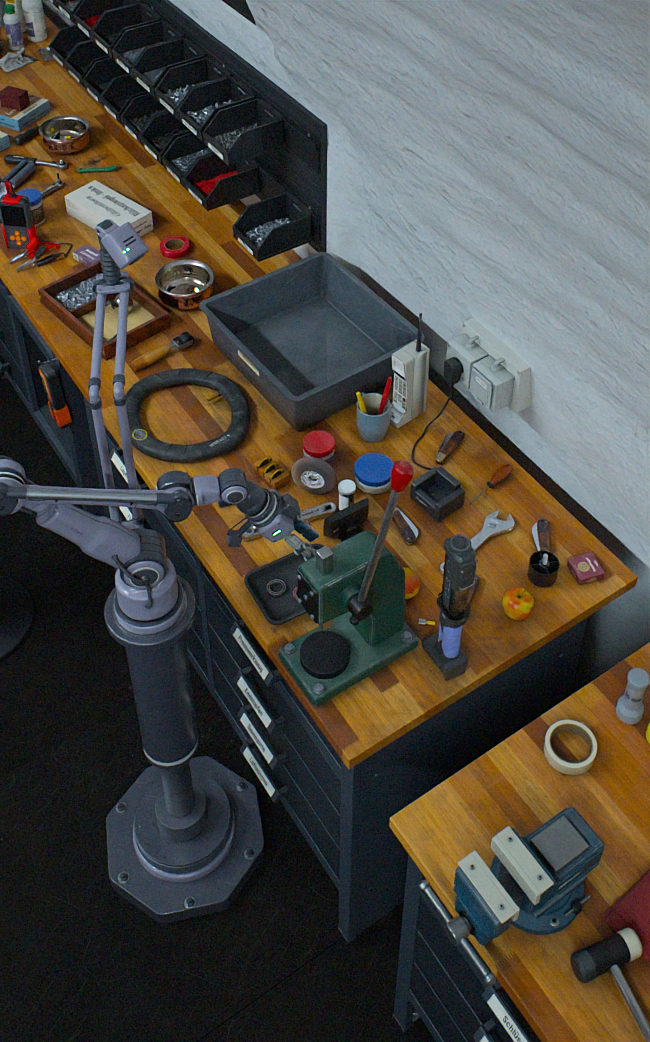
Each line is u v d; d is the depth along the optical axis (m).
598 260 1.920
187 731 2.364
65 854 2.685
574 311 2.158
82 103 3.757
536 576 2.271
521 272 2.271
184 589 2.191
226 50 3.039
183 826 2.573
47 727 2.930
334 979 2.488
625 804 1.941
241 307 2.840
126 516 2.762
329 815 2.324
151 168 3.460
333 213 2.893
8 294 3.226
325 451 2.491
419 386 2.595
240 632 2.301
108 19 3.341
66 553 3.368
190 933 2.555
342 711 2.065
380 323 2.805
